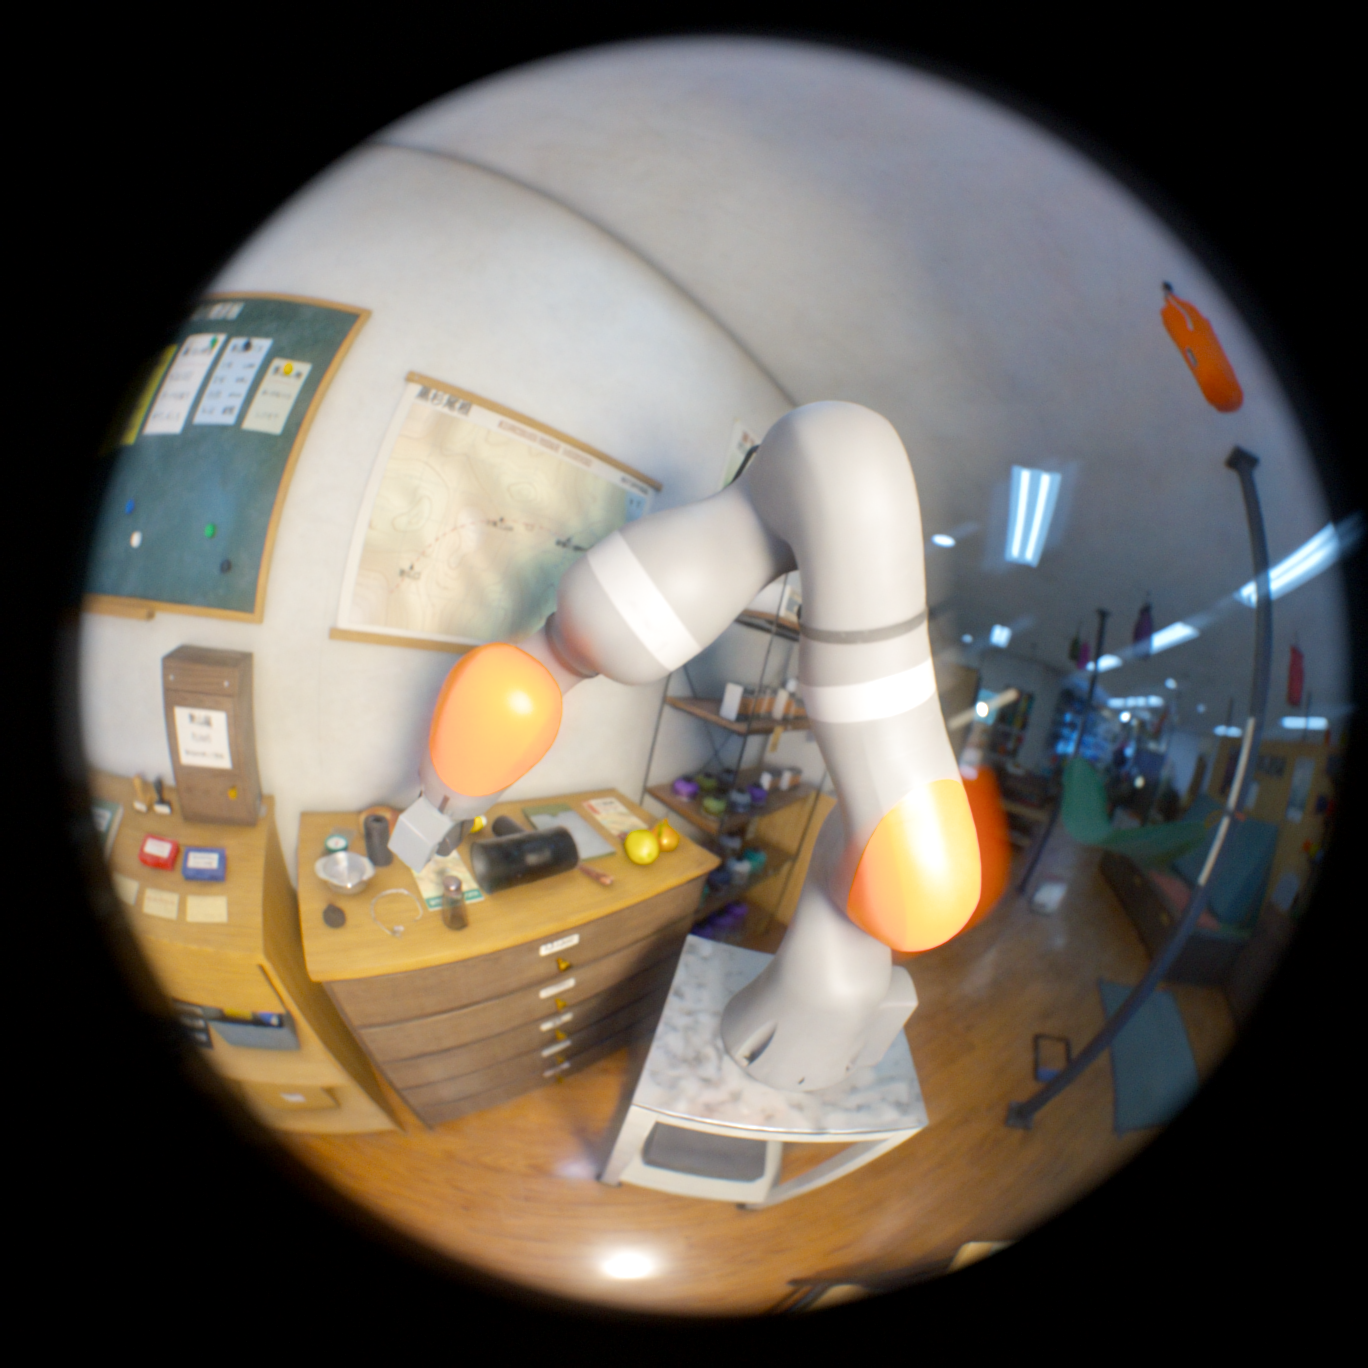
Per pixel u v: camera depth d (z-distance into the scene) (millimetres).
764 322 973
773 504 308
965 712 5512
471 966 444
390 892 454
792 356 1129
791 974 397
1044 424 899
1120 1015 394
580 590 295
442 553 673
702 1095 310
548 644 410
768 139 240
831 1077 335
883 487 245
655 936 829
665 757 1399
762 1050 376
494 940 473
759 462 309
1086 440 825
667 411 1006
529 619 880
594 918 639
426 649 691
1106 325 338
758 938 1724
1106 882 2430
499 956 488
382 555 571
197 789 211
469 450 643
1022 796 3934
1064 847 3468
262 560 352
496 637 824
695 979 543
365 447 468
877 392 1190
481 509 711
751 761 1896
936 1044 996
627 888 735
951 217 323
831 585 289
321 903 334
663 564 288
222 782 266
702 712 1174
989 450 1238
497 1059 491
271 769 429
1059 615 2816
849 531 260
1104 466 877
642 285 765
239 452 231
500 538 767
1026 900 2242
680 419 1051
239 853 248
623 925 724
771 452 285
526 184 342
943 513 2021
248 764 332
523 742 316
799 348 1072
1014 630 4089
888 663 307
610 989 747
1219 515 509
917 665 314
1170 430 457
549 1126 519
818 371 1179
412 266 323
